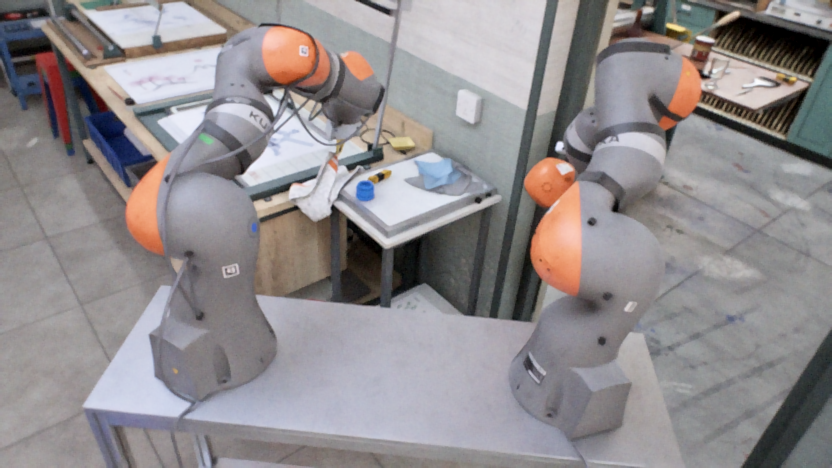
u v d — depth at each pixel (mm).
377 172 2030
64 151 3720
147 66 2755
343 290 2564
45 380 2313
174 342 1169
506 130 1929
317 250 2233
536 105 1781
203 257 1100
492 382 1332
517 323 1490
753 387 2511
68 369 2363
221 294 1164
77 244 2993
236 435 1233
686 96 1221
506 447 1200
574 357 1176
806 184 3980
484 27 1856
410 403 1272
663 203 3668
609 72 1210
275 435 1222
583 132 1377
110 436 1266
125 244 3017
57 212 3200
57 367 2367
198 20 3158
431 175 1987
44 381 2309
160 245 1095
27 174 3482
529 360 1269
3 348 2428
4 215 3149
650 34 3556
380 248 2841
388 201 1888
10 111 4108
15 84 4021
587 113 1377
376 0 2236
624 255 1042
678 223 3497
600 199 1106
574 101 1839
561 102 1830
